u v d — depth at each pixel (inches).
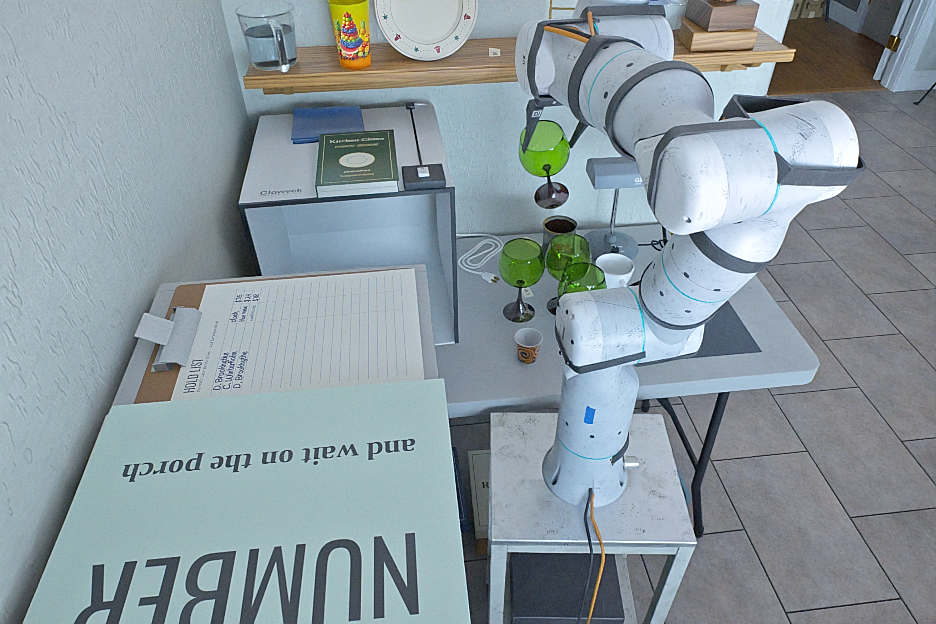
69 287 26.67
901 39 171.25
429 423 26.46
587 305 37.30
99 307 29.08
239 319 32.17
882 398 91.98
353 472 24.66
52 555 22.17
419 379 28.85
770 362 56.49
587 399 40.28
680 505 46.34
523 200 70.39
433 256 68.57
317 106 61.15
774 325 60.16
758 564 73.21
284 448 25.55
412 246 68.88
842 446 85.64
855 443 85.99
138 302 33.25
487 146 65.81
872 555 73.92
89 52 30.12
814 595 70.45
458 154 66.00
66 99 27.67
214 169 48.64
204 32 48.96
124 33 34.25
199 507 23.56
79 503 23.72
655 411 90.49
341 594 21.05
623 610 56.75
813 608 69.43
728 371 55.70
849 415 89.66
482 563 73.56
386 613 20.57
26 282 23.72
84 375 27.29
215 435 26.07
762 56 55.27
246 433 26.14
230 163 53.33
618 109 27.78
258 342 30.88
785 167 23.09
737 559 73.69
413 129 55.87
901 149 150.14
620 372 39.15
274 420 26.64
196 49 46.62
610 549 44.97
